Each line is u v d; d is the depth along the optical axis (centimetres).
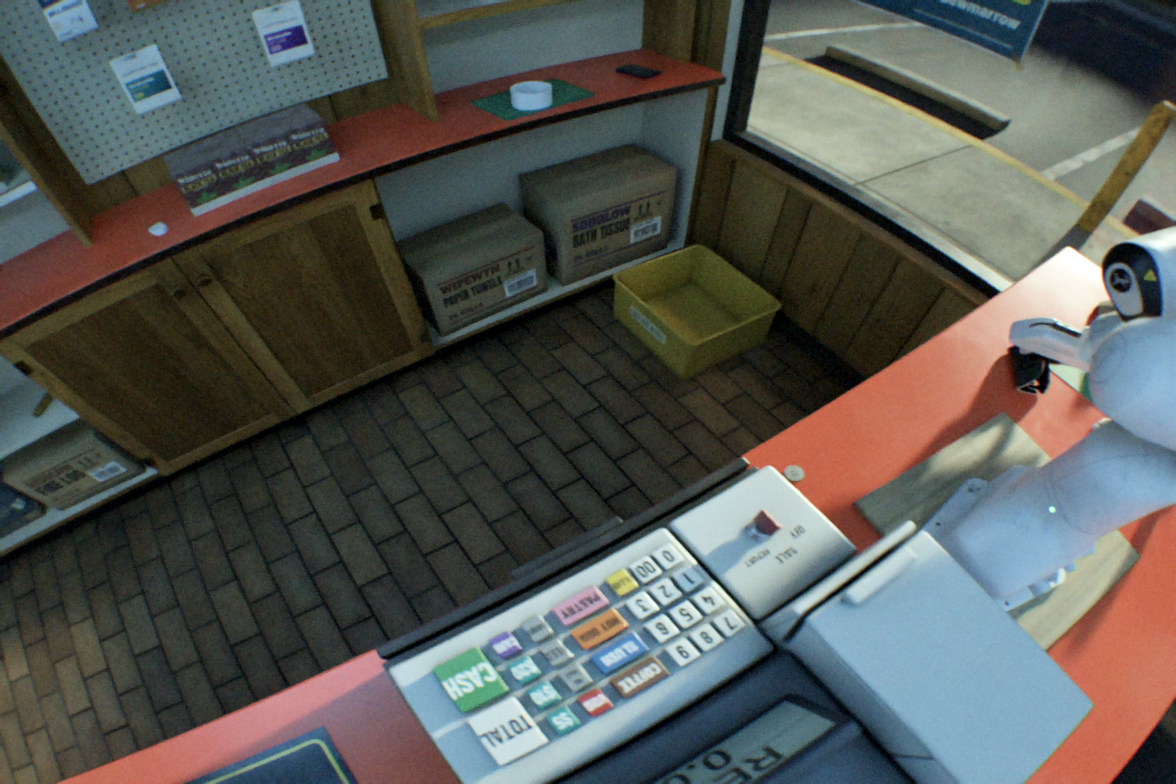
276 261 127.9
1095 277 91.0
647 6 147.1
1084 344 63.1
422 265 167.8
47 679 129.0
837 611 36.1
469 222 180.0
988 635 33.9
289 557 155.8
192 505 166.1
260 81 114.8
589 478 169.4
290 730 51.7
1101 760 43.3
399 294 157.6
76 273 103.8
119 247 108.1
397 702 53.9
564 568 53.0
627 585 45.9
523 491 167.4
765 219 175.0
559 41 146.9
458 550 156.8
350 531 160.7
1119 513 42.0
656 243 207.6
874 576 36.3
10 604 142.8
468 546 157.5
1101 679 49.3
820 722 32.3
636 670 41.6
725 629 43.2
